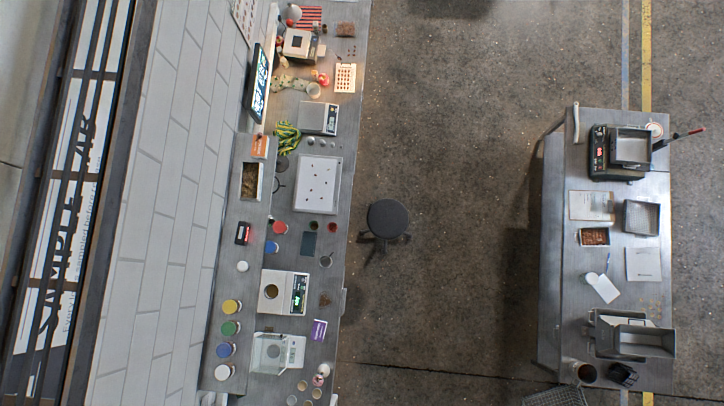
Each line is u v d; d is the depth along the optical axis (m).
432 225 4.235
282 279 3.139
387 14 4.590
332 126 3.427
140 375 1.970
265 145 2.828
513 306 4.099
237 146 2.894
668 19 4.505
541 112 4.385
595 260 3.401
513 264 4.159
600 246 3.367
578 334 3.319
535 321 4.074
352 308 4.132
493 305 4.105
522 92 4.422
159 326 2.106
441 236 4.217
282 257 3.313
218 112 2.592
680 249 4.144
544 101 4.402
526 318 4.080
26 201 1.091
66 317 1.456
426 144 4.362
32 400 1.026
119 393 1.818
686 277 4.103
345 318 4.119
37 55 1.249
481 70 4.469
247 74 3.045
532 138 4.345
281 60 3.451
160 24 1.880
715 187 4.226
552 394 3.971
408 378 4.023
